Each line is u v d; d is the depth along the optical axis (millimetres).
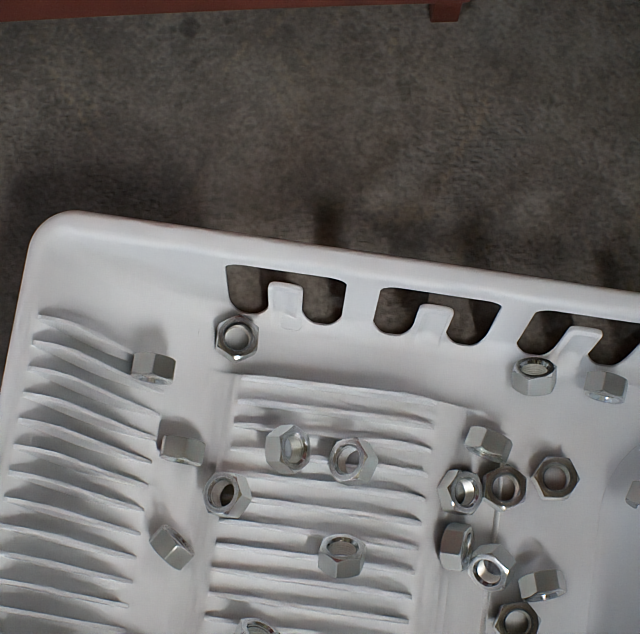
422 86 895
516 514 827
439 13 893
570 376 848
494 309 862
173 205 872
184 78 892
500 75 899
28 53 893
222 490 814
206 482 820
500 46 903
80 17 822
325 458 805
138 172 876
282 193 875
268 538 806
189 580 807
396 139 886
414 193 878
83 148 879
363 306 811
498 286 759
